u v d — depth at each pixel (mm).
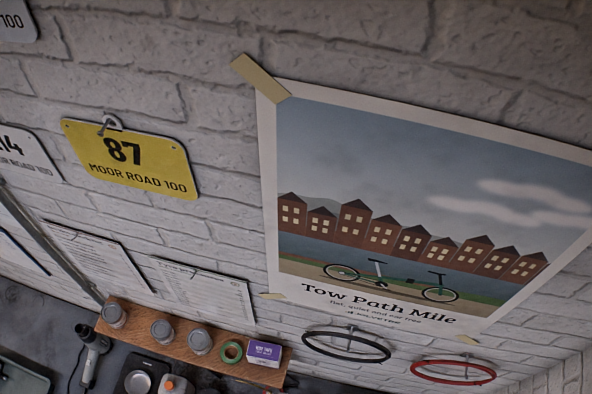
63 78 497
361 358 1168
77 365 1506
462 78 365
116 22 406
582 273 565
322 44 375
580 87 333
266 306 992
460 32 329
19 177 775
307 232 649
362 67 385
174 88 467
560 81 336
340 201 562
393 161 473
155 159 583
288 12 356
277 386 1184
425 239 585
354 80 399
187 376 1510
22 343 1539
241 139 513
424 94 391
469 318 768
